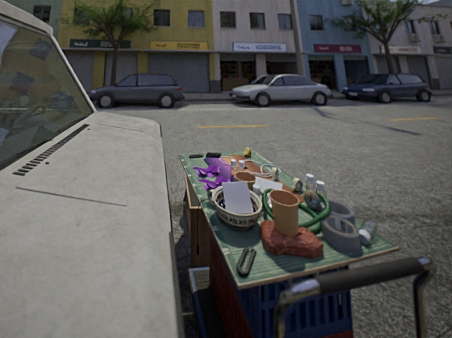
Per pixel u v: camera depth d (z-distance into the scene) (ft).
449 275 3.668
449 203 5.919
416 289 1.506
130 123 5.166
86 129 4.080
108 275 1.249
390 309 3.192
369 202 6.272
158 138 4.562
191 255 4.163
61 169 2.422
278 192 2.298
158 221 1.901
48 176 2.225
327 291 1.275
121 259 1.382
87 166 2.615
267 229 2.104
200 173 3.592
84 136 3.671
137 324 1.006
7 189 1.874
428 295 3.345
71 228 1.573
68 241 1.448
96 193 2.088
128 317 1.032
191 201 4.528
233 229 2.246
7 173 2.134
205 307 2.953
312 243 1.892
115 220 1.753
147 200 2.127
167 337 1.016
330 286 1.287
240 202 2.306
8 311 0.950
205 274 3.504
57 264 1.257
